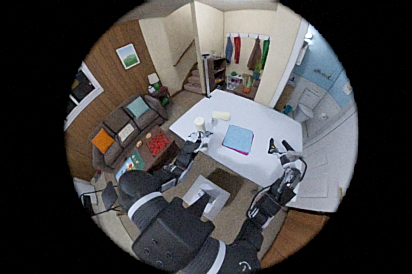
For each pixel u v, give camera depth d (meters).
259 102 0.937
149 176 0.195
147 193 0.141
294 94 1.652
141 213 0.097
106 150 1.023
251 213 0.219
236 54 1.783
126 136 1.199
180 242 0.065
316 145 0.650
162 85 2.066
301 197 0.527
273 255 0.288
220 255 0.067
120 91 1.220
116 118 1.182
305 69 1.067
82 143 0.748
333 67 0.558
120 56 0.836
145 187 0.152
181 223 0.107
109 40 0.487
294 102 1.787
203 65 1.737
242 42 1.501
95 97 0.800
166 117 1.817
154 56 1.414
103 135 0.961
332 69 0.598
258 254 0.440
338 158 0.305
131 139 1.262
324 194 0.300
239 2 0.564
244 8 0.744
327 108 0.938
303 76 1.202
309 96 1.262
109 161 0.947
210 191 0.701
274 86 0.687
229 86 2.685
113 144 1.122
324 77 0.837
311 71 0.992
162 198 0.156
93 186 0.841
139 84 1.522
